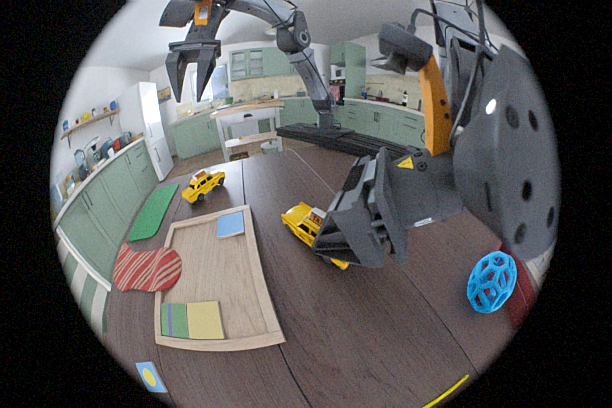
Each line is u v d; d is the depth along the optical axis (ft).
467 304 0.247
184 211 0.860
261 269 0.540
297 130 1.904
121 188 2.802
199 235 0.686
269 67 8.502
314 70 1.181
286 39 0.895
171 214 0.823
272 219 0.827
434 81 0.178
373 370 0.194
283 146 9.195
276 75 9.297
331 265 0.589
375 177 0.338
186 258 0.553
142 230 0.637
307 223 0.611
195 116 7.528
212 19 0.362
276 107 4.885
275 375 0.207
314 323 0.386
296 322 0.390
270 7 0.534
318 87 1.395
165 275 0.422
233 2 0.382
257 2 0.455
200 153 9.273
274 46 8.324
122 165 2.909
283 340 0.310
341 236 0.458
